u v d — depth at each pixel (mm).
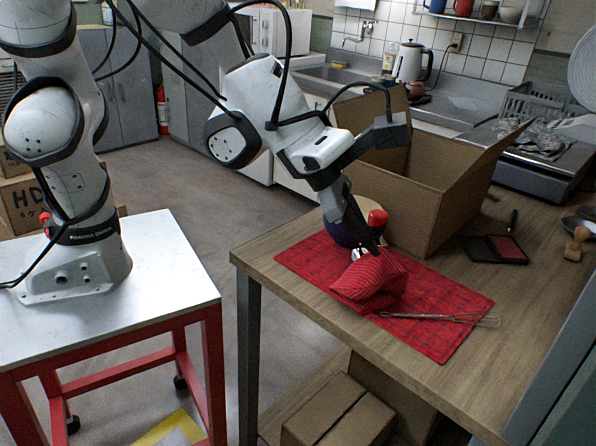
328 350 1678
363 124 973
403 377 638
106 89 2986
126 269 875
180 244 986
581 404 269
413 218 860
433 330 704
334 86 2157
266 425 1218
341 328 701
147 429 1349
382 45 2417
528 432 517
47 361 712
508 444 545
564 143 1194
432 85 2273
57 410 1165
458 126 1784
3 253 914
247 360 990
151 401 1435
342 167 612
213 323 868
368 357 679
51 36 609
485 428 562
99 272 820
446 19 2125
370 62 2484
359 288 670
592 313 416
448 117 1802
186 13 556
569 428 280
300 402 1290
